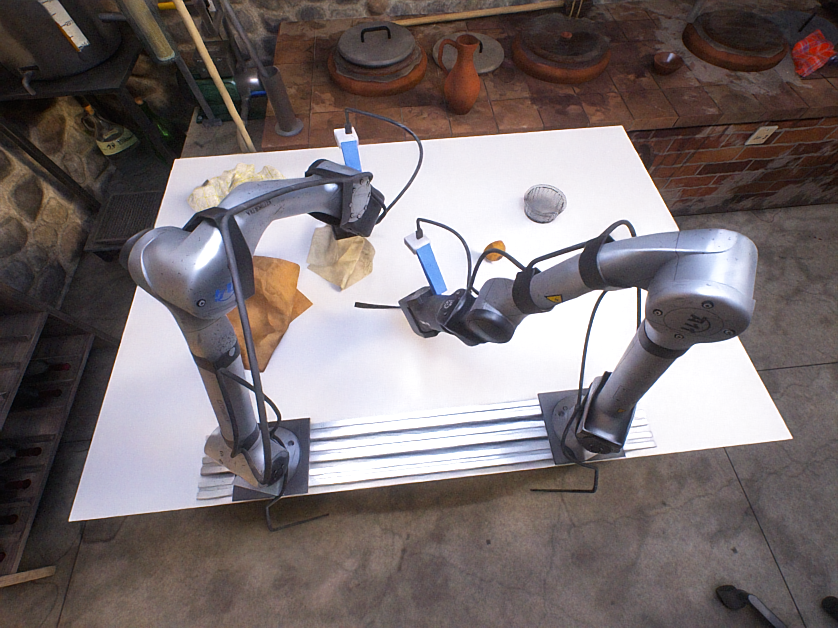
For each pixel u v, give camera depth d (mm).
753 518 1293
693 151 1529
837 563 1230
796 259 1800
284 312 794
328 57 1544
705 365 754
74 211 1822
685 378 742
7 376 1172
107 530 1289
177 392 735
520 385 737
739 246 264
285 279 804
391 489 1343
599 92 1420
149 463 674
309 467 670
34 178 1627
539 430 669
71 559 1250
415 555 1249
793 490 1333
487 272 862
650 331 324
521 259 879
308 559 1246
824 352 1577
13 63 1287
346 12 1687
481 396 728
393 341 783
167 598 1199
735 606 1140
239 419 454
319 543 1267
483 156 1044
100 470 669
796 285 1732
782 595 1192
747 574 1218
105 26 1373
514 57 1499
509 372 750
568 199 966
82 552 1259
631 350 384
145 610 1185
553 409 679
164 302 310
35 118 1664
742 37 1618
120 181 1909
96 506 642
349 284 848
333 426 674
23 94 1311
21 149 1583
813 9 1702
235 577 1224
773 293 1713
